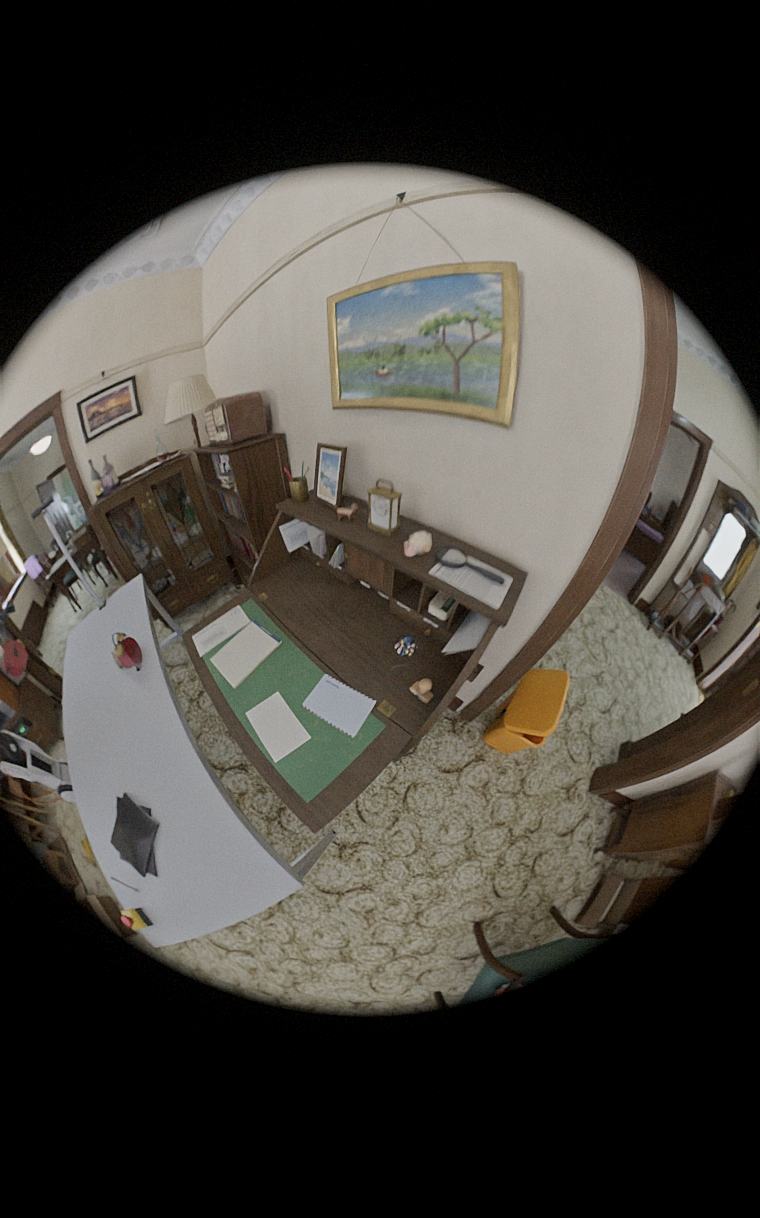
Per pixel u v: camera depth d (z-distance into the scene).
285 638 0.722
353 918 0.368
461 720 1.178
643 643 1.317
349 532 0.671
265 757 0.460
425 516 0.715
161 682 0.588
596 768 0.746
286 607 0.817
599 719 0.984
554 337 0.191
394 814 0.828
